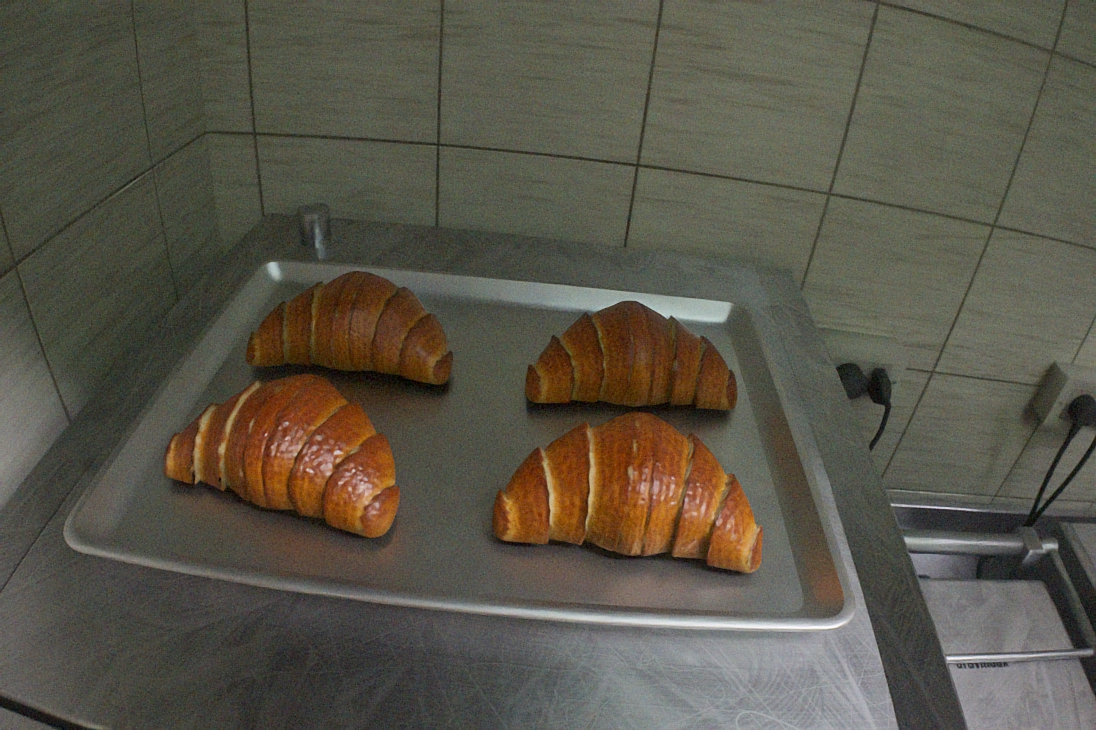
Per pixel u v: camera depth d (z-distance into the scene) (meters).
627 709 0.303
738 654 0.332
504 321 0.559
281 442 0.353
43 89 0.419
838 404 0.517
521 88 0.646
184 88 0.619
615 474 0.359
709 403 0.476
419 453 0.426
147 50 0.542
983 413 0.837
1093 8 0.539
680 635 0.340
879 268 0.731
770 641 0.340
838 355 0.752
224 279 0.581
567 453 0.376
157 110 0.580
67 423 0.510
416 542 0.369
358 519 0.354
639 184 0.697
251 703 0.282
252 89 0.654
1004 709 0.574
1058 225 0.679
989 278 0.726
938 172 0.662
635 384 0.461
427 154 0.690
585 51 0.622
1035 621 0.665
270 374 0.474
